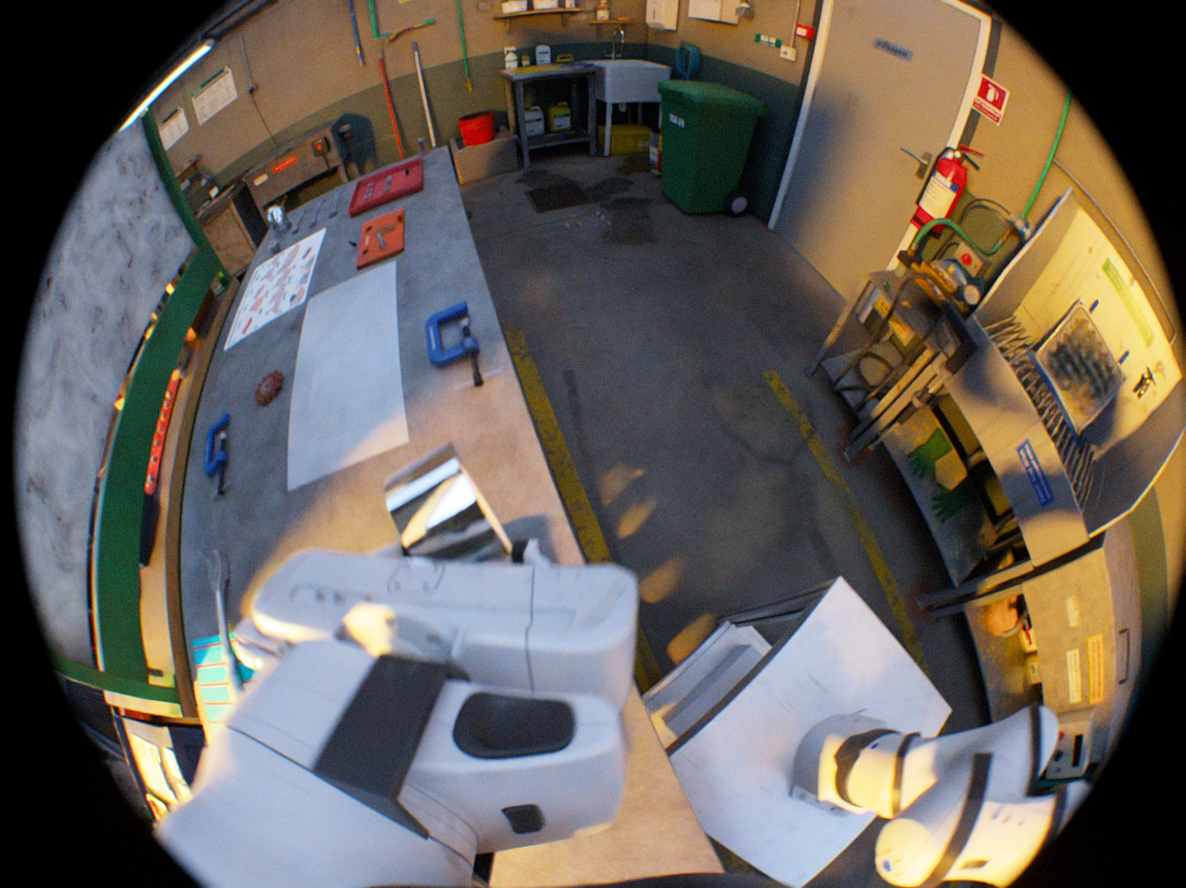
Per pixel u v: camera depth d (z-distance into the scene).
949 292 0.875
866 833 0.718
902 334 1.040
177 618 0.346
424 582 0.171
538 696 0.095
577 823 0.085
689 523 1.321
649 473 1.402
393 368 0.532
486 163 2.396
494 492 0.449
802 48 1.056
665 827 0.278
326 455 0.466
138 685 0.171
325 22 0.863
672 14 1.540
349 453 0.468
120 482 0.280
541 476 0.459
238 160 1.458
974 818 0.087
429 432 0.484
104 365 0.245
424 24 1.317
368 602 0.133
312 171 1.704
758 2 0.984
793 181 1.796
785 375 1.616
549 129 2.554
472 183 2.471
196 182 1.286
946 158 0.760
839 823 0.353
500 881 0.234
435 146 2.340
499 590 0.170
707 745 0.450
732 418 1.509
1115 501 0.333
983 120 0.512
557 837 0.086
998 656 0.846
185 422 0.511
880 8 0.466
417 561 0.191
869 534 1.290
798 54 1.111
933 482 1.135
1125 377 0.337
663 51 1.988
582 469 1.407
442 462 0.235
